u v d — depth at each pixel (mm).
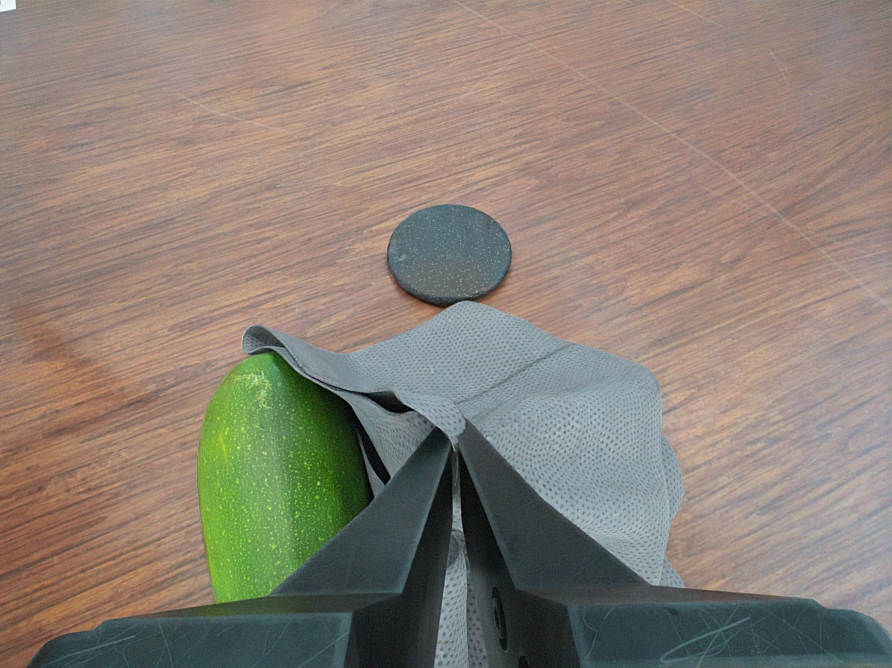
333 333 244
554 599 55
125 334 243
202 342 241
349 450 175
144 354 238
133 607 187
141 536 199
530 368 214
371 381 210
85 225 275
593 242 271
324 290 256
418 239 259
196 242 270
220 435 164
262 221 277
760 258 266
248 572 149
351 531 82
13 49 352
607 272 262
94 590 190
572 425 160
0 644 181
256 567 149
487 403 199
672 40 359
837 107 325
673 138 310
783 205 284
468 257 254
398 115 320
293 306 251
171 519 202
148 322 246
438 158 301
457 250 256
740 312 250
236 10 376
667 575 182
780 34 363
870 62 348
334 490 163
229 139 309
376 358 224
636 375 197
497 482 94
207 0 382
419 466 101
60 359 236
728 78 339
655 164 300
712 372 234
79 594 189
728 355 239
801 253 268
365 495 174
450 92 331
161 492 207
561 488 150
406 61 347
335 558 76
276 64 344
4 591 190
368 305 251
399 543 79
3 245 269
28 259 264
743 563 195
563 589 66
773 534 200
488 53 351
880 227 277
